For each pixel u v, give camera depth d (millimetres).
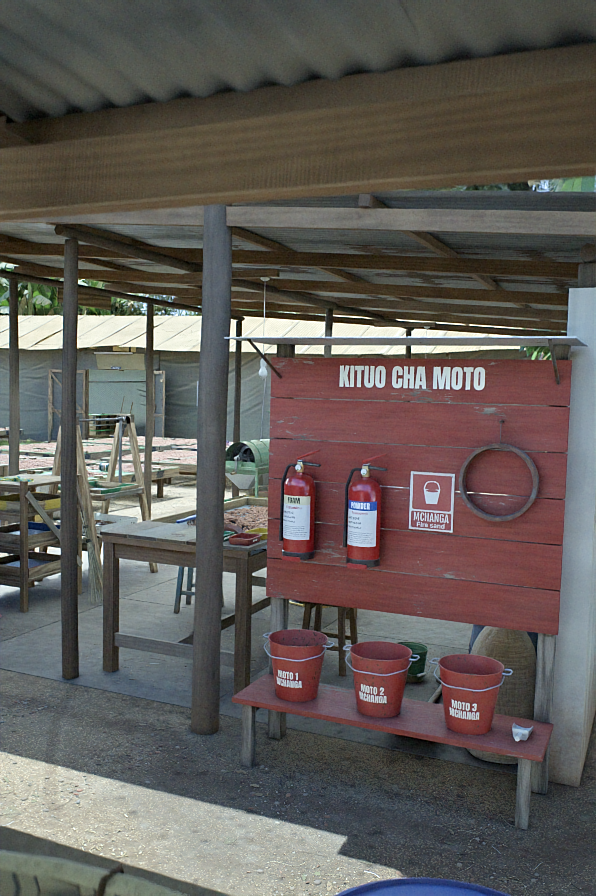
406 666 3601
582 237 4320
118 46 1209
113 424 28168
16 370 7840
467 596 3668
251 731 3786
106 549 4966
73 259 4683
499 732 3464
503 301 6364
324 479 3910
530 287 6501
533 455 3518
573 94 958
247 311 12173
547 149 973
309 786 3631
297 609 6551
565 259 5022
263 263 5537
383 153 1053
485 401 3586
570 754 3686
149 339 9879
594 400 3559
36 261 8240
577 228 3345
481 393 3591
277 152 1112
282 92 1288
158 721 4296
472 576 3654
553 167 973
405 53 1195
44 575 6441
